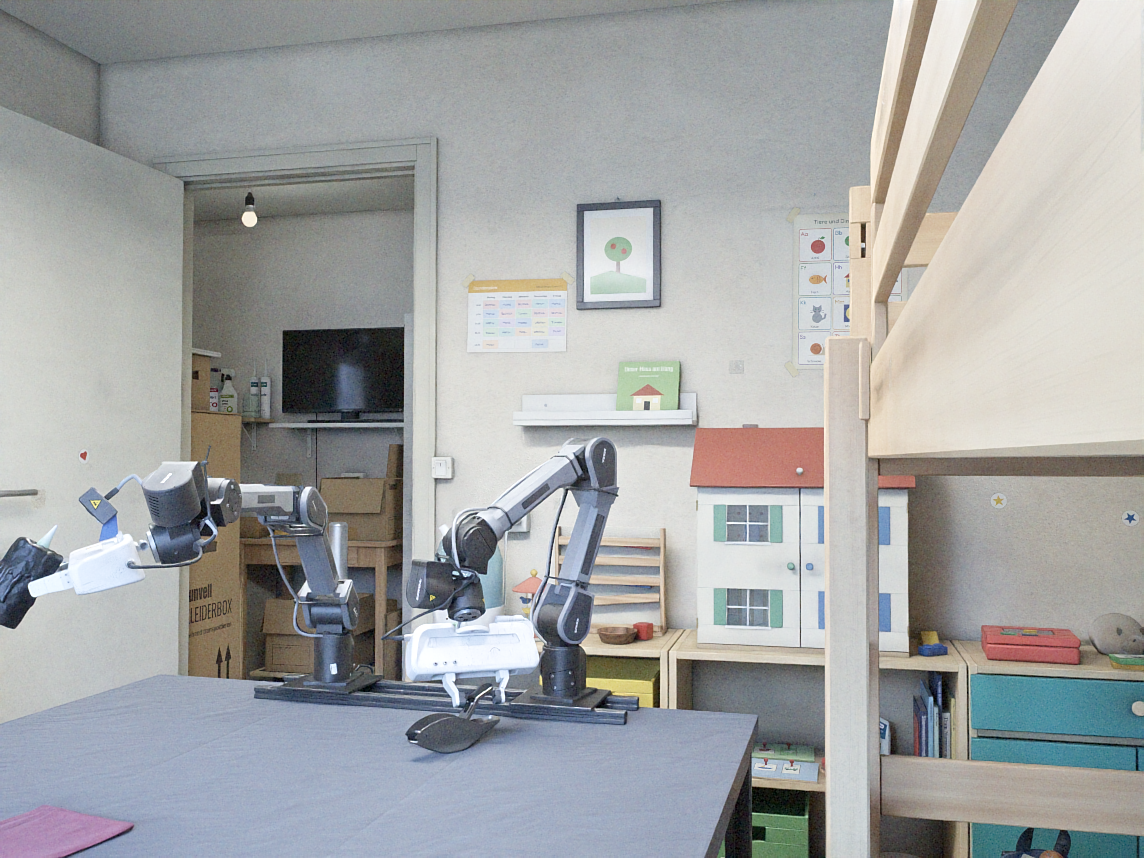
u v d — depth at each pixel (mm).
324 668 1800
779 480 2482
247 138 3186
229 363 5443
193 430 3455
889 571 2431
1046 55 2655
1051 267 296
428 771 1388
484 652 1547
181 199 3210
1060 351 285
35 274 2637
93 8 2907
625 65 2913
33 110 3032
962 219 479
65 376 2735
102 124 3309
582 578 1718
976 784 1715
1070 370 274
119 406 2935
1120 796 1664
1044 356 305
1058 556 2618
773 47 2818
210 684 1917
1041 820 1690
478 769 1398
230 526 3671
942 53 579
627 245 2888
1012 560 2643
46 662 2666
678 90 2876
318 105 3133
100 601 2858
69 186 2752
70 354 2753
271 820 1200
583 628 1695
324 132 3126
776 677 2754
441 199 3032
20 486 2586
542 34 2973
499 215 2989
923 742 2435
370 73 3096
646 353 2878
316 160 3117
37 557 1203
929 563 2689
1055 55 291
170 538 1262
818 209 2779
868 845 1359
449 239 3023
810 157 2787
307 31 3061
